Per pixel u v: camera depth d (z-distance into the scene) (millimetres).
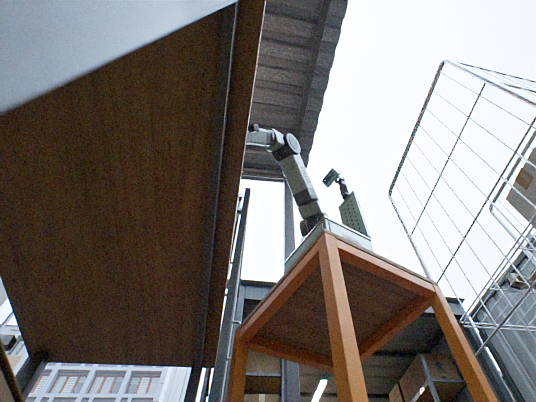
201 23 588
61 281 879
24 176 712
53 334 987
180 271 899
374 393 4477
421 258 1439
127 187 748
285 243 1845
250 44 614
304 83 2169
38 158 693
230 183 767
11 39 81
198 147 713
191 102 661
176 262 880
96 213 777
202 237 843
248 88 656
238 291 2848
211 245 806
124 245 835
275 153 1344
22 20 84
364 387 505
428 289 890
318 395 4105
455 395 3326
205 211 802
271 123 2274
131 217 792
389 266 856
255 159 2399
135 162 718
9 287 874
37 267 847
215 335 1058
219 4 359
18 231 784
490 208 1994
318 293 906
